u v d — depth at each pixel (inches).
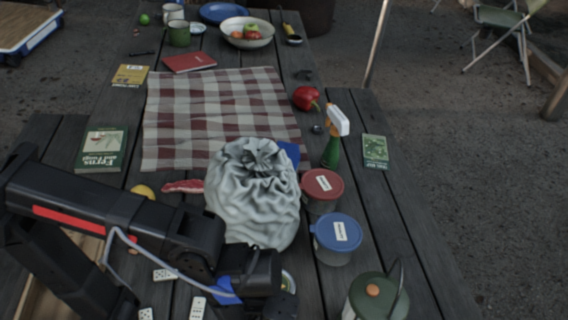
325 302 33.67
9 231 19.63
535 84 132.69
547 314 68.48
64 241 22.74
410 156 97.19
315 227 36.02
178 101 53.06
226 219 32.21
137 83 55.29
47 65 110.84
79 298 23.56
